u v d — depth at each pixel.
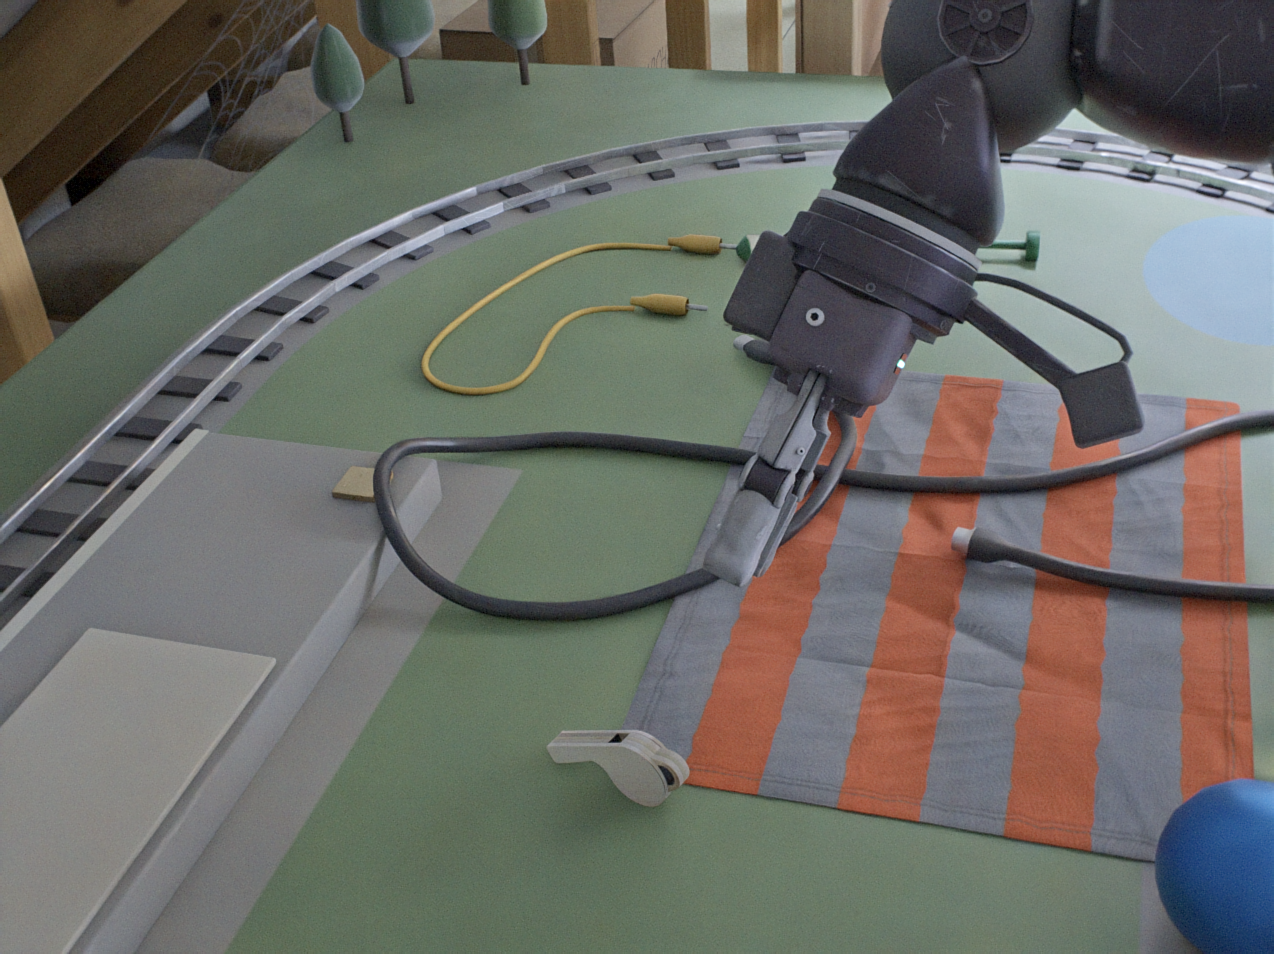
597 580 0.668
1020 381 0.781
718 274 0.904
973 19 0.484
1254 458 0.710
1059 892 0.510
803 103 1.124
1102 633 0.615
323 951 0.511
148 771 0.551
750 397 0.786
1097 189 0.966
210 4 2.200
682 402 0.787
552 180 1.038
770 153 1.038
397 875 0.537
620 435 0.750
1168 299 0.841
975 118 0.486
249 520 0.684
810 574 0.660
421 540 0.702
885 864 0.526
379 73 1.245
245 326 0.891
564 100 1.164
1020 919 0.502
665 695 0.603
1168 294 0.846
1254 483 0.694
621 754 0.547
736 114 1.115
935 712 0.584
